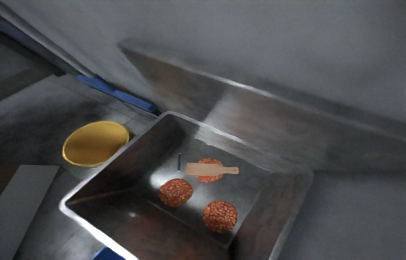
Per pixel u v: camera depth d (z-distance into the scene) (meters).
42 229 0.602
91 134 0.582
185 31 0.137
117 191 0.398
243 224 0.394
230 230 0.397
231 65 0.152
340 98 0.129
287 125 0.177
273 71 0.135
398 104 0.110
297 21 0.090
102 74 0.427
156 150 0.439
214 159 0.490
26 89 0.990
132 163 0.376
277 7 0.088
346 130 0.136
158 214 0.388
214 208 0.415
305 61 0.112
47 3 0.200
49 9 0.213
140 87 0.376
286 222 0.252
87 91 0.977
